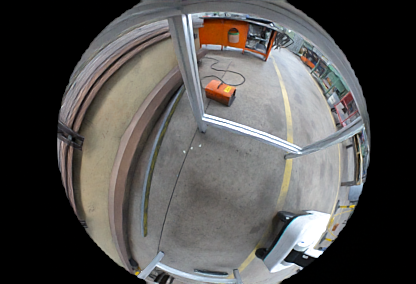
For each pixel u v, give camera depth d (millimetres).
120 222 288
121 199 374
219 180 652
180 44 163
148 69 466
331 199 411
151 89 601
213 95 833
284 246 188
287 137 760
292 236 205
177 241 451
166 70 650
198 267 305
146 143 748
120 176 391
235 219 543
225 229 513
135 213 511
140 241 373
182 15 67
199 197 609
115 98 323
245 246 429
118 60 187
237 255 386
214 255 397
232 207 580
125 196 513
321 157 668
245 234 484
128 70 315
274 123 810
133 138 480
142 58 356
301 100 966
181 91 884
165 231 483
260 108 866
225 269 289
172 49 549
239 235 484
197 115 542
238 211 566
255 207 570
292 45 2903
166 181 643
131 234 386
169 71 693
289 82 1107
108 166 359
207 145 741
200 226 524
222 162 696
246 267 277
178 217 545
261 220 523
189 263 329
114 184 337
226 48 1514
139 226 460
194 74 277
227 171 673
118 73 257
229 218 548
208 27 923
